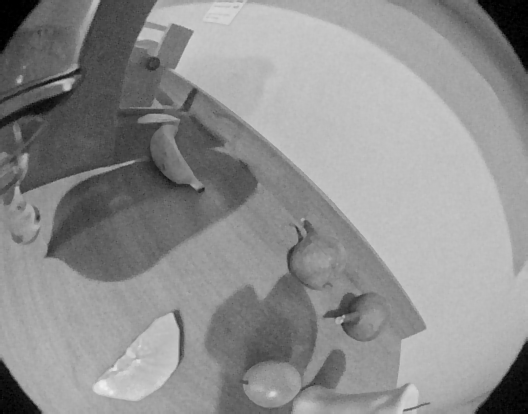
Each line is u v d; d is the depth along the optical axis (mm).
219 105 327
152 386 54
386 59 150
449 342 147
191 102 371
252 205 270
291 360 129
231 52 288
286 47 229
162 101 359
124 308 92
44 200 81
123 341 74
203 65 339
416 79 136
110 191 147
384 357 173
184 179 206
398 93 164
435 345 177
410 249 217
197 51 335
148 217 160
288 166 288
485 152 90
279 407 83
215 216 215
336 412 55
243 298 159
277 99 278
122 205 148
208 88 353
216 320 130
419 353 207
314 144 270
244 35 257
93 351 51
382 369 152
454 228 158
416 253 210
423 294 207
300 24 194
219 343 115
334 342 166
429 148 163
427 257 197
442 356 152
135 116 257
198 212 203
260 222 253
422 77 127
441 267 180
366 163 232
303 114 263
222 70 317
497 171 77
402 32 106
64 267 74
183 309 122
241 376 99
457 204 149
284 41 225
